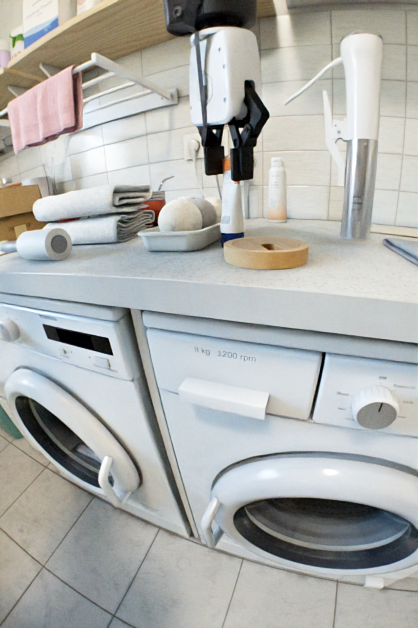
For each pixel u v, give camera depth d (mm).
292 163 673
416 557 312
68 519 737
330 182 663
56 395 461
